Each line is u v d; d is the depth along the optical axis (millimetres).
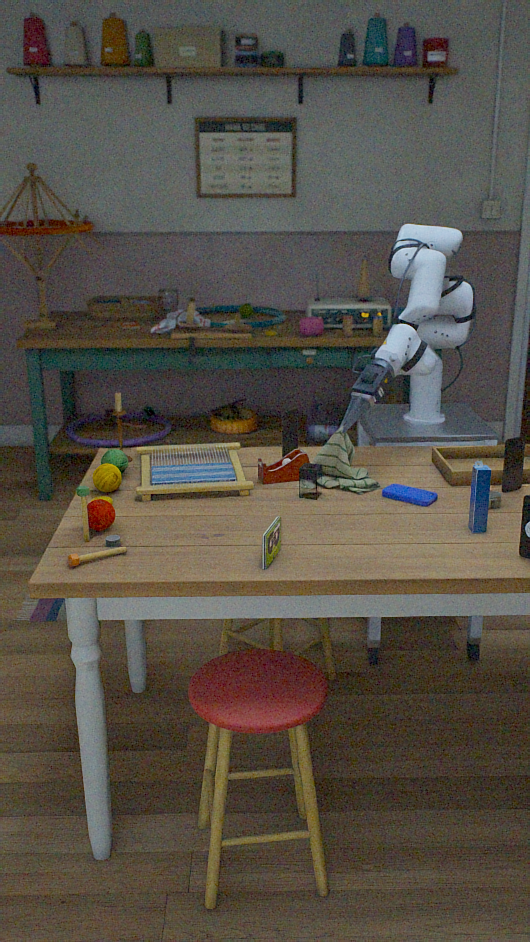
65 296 4747
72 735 2535
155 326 4149
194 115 4472
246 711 1843
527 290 4787
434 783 2340
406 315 2422
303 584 1797
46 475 4181
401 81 4441
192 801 2277
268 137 4506
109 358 4026
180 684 2774
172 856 2101
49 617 3166
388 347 2337
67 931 1899
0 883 2024
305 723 1891
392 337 2354
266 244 4681
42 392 4066
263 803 2270
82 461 4755
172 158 4535
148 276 4722
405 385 4727
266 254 4698
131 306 4365
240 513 2120
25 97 4429
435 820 2212
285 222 4647
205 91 4437
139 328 4200
